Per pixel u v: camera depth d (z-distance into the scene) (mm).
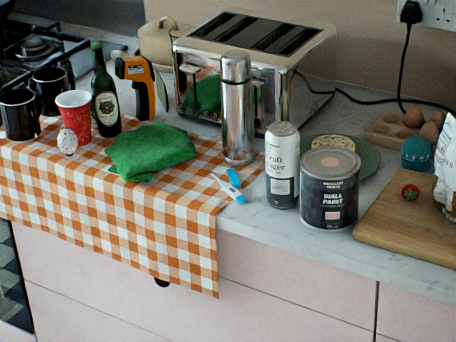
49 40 2270
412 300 1482
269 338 1740
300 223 1580
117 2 2355
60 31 2392
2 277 2191
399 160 1756
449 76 1916
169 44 2138
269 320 1713
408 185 1581
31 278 2124
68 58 2176
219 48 1820
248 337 1775
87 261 1957
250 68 1663
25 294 2179
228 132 1722
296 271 1602
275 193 1598
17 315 2244
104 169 1773
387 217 1550
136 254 1794
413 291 1441
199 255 1688
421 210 1564
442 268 1449
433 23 1864
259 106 1800
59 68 1999
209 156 1803
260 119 1816
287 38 1847
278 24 1917
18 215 1961
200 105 1890
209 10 2192
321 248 1512
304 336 1679
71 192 1812
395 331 1540
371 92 2027
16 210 1956
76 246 1951
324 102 1945
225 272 1714
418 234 1502
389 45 1960
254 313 1727
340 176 1487
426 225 1524
